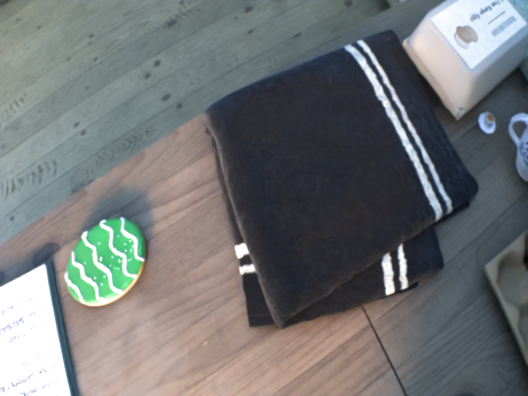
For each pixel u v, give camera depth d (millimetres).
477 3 446
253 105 445
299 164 427
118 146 1512
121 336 403
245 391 383
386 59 479
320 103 451
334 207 410
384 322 401
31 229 446
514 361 379
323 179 420
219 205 449
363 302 398
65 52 1690
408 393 376
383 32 499
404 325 399
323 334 400
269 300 383
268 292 384
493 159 458
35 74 1658
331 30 1666
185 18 1716
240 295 415
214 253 431
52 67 1665
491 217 434
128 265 414
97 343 401
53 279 422
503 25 434
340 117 445
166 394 383
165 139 479
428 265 403
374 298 400
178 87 1592
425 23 440
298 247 400
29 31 1755
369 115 445
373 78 462
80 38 1712
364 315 404
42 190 1462
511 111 480
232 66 1616
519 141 436
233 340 400
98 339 402
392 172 421
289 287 382
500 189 445
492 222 432
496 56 419
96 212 451
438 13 440
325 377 385
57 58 1681
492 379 375
